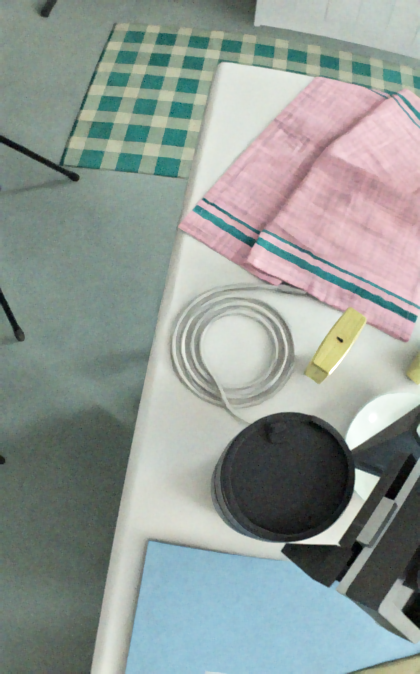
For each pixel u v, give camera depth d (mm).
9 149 1437
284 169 564
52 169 1417
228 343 507
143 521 458
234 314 516
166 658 415
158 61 1544
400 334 513
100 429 1217
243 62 1550
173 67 1536
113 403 1236
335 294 523
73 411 1227
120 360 1265
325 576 227
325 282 527
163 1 1643
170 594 433
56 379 1248
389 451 290
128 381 1251
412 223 545
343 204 546
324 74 1545
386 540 223
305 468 318
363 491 450
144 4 1636
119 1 1642
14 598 1093
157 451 477
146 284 1322
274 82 604
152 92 1503
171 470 472
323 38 1603
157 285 1322
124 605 435
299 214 540
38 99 1495
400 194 546
